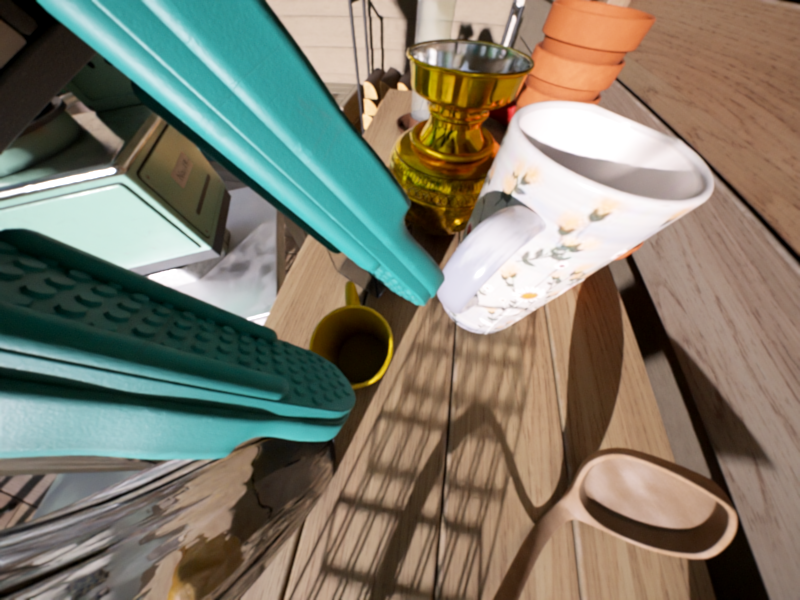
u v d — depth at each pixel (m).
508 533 0.164
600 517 0.155
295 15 1.288
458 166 0.212
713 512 0.117
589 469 0.159
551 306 0.267
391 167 0.244
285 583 0.150
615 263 0.364
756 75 0.190
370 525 0.167
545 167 0.086
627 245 0.096
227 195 0.446
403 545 0.161
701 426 0.218
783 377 0.154
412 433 0.200
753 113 0.191
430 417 0.207
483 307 0.189
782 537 0.138
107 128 0.254
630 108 0.337
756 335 0.173
